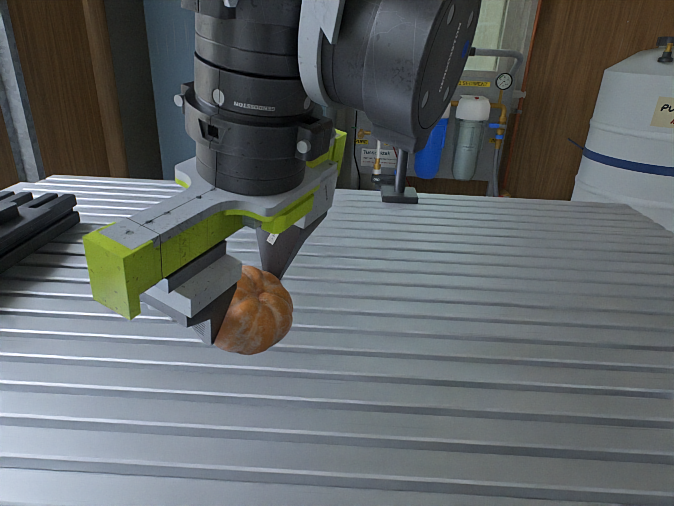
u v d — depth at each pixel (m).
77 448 0.296
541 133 1.995
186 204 0.209
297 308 0.464
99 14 1.498
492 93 1.837
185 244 0.206
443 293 0.501
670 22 1.791
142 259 0.182
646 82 1.477
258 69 0.191
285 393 0.350
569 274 0.557
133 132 1.802
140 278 0.185
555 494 0.287
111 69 1.587
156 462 0.290
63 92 1.379
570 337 0.435
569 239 0.664
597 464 0.302
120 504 0.263
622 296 0.518
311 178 0.251
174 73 1.523
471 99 1.755
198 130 0.208
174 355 0.386
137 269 0.182
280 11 0.175
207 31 0.189
